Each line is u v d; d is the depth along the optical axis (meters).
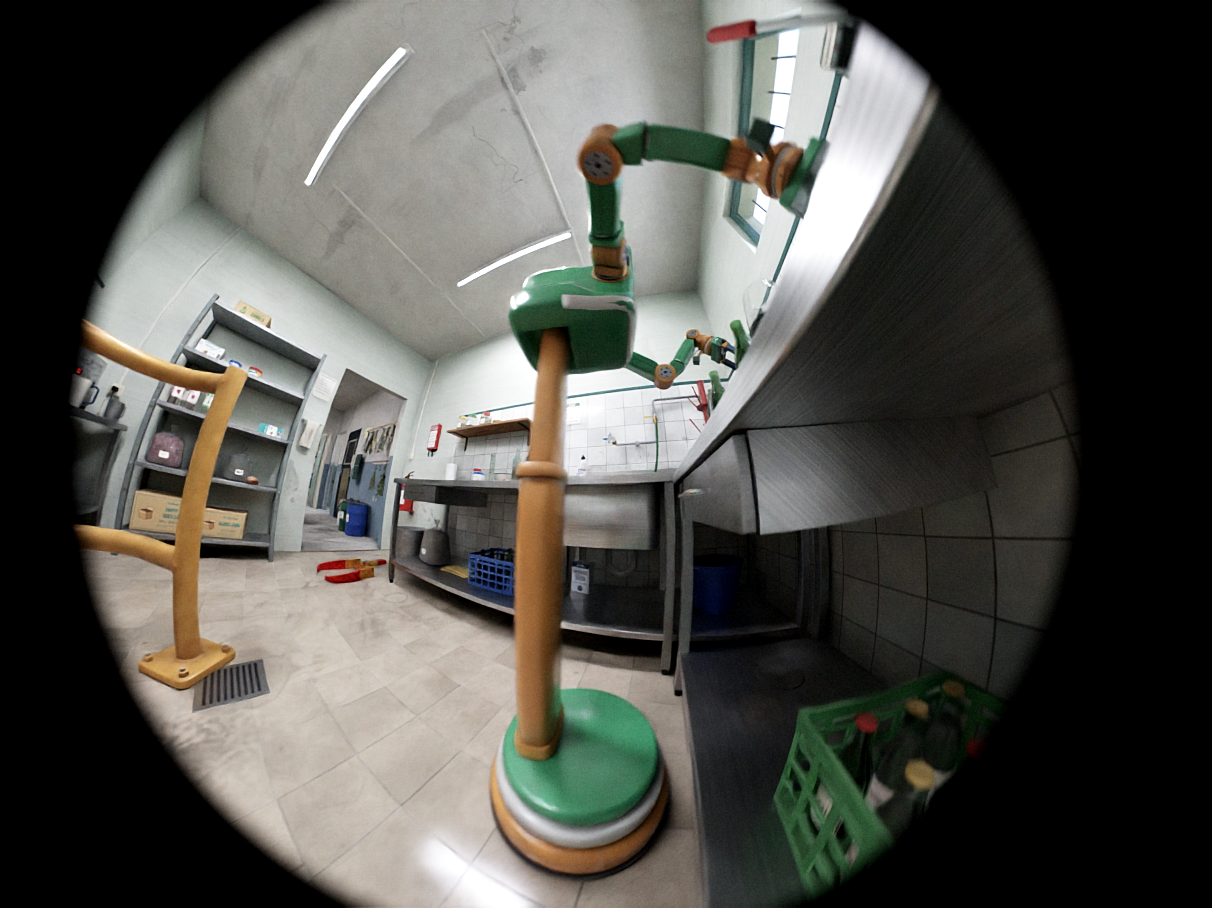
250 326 0.674
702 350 0.639
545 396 0.445
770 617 0.626
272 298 0.870
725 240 0.928
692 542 0.657
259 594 0.459
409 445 2.540
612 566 1.068
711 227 1.030
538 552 0.351
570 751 0.240
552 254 1.540
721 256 1.053
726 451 0.247
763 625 0.587
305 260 0.980
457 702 0.439
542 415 0.433
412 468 2.384
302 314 1.181
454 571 1.331
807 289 0.066
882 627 0.213
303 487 1.295
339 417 4.276
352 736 0.191
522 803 0.136
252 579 0.514
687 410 1.493
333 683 0.310
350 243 1.043
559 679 0.339
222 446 0.637
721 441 0.265
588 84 0.408
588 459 1.644
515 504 1.744
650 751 0.228
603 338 0.507
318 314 1.337
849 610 0.338
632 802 0.131
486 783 0.202
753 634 0.561
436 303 1.927
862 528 0.360
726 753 0.177
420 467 2.325
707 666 0.454
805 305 0.071
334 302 1.472
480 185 0.937
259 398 0.920
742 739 0.195
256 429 0.907
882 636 0.203
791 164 0.084
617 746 0.249
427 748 0.250
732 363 0.597
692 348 0.654
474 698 0.474
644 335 1.795
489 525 1.772
